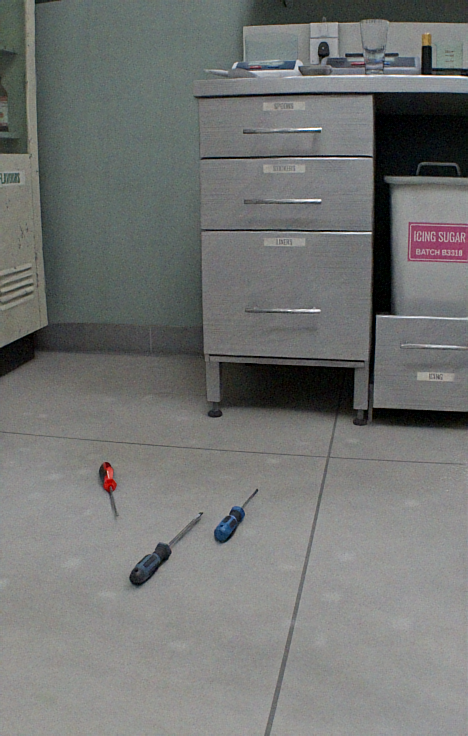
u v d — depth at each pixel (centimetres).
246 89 167.3
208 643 98.4
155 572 117.4
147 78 236.8
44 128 248.7
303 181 171.3
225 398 210.5
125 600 109.0
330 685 88.9
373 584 112.7
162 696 87.1
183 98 236.1
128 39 234.7
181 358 256.6
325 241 173.7
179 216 246.5
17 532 130.1
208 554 123.3
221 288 182.1
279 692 87.9
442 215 173.4
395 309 184.1
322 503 142.4
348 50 213.0
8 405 205.1
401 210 175.4
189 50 231.6
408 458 163.9
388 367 178.1
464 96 163.5
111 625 102.4
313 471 158.0
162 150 242.0
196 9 227.6
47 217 256.8
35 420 192.3
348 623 102.5
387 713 83.0
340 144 167.3
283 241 175.8
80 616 104.4
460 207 171.9
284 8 221.9
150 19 231.5
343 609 106.1
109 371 240.7
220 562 120.6
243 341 184.4
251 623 103.2
